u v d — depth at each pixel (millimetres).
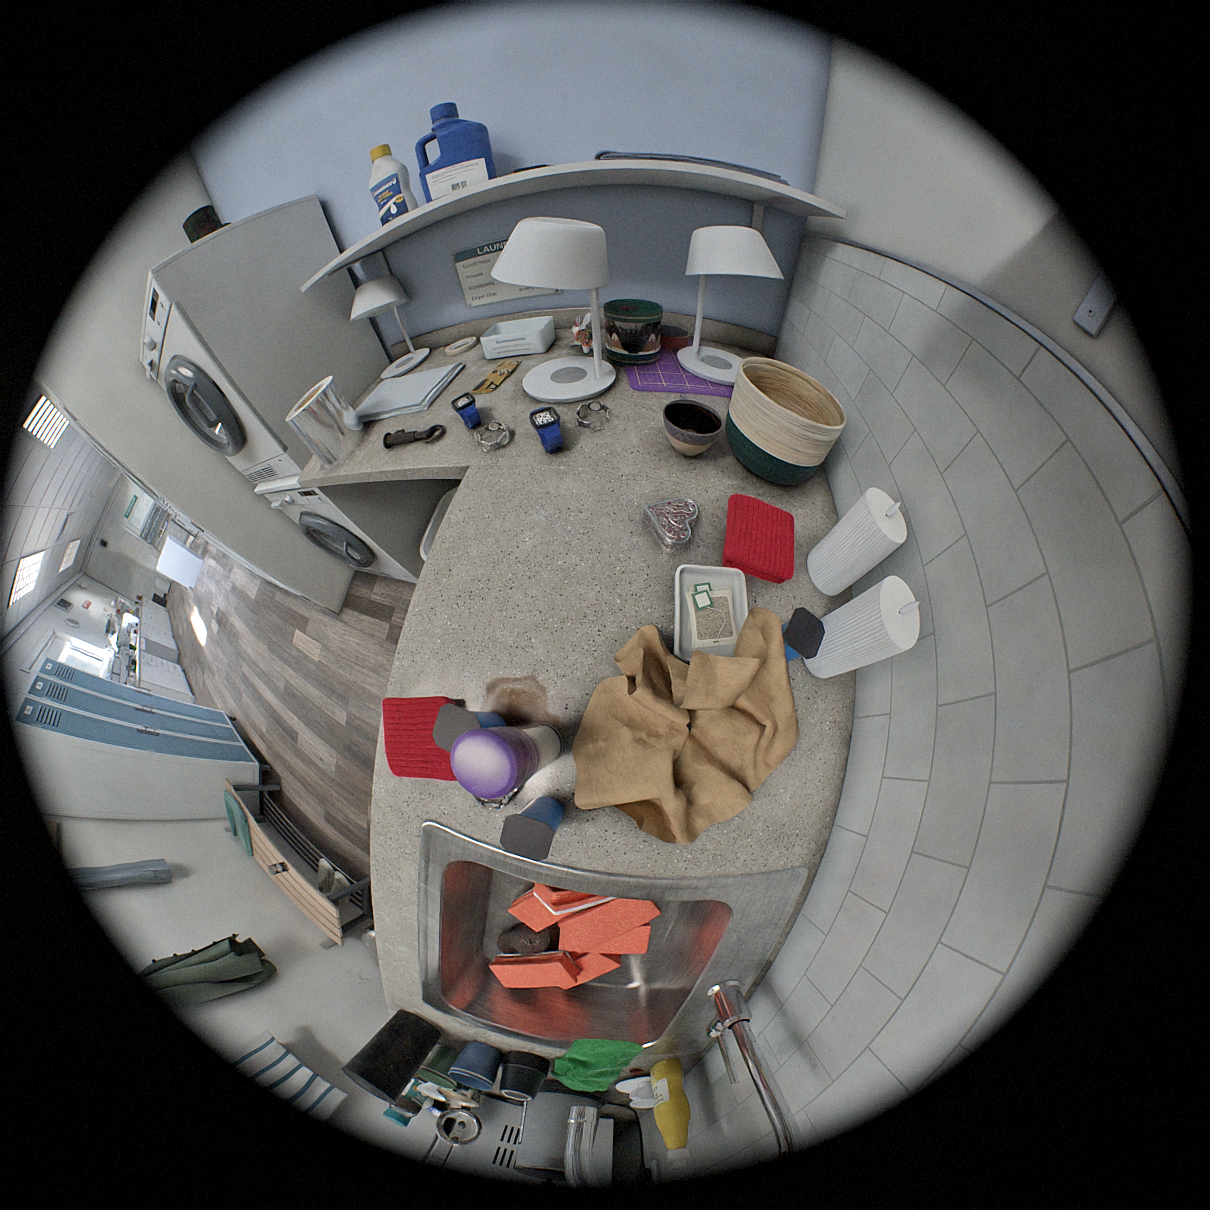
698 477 429
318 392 378
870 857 131
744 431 360
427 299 568
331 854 793
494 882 348
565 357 570
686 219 310
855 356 263
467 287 547
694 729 282
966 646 118
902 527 217
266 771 952
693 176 142
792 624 253
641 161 122
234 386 232
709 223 304
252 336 204
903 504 228
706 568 351
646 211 310
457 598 378
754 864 223
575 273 277
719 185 160
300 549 1043
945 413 124
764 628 267
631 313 435
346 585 1430
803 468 346
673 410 419
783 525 353
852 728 272
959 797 68
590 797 239
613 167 140
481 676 339
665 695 256
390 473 507
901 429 208
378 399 606
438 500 1334
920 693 170
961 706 107
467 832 263
